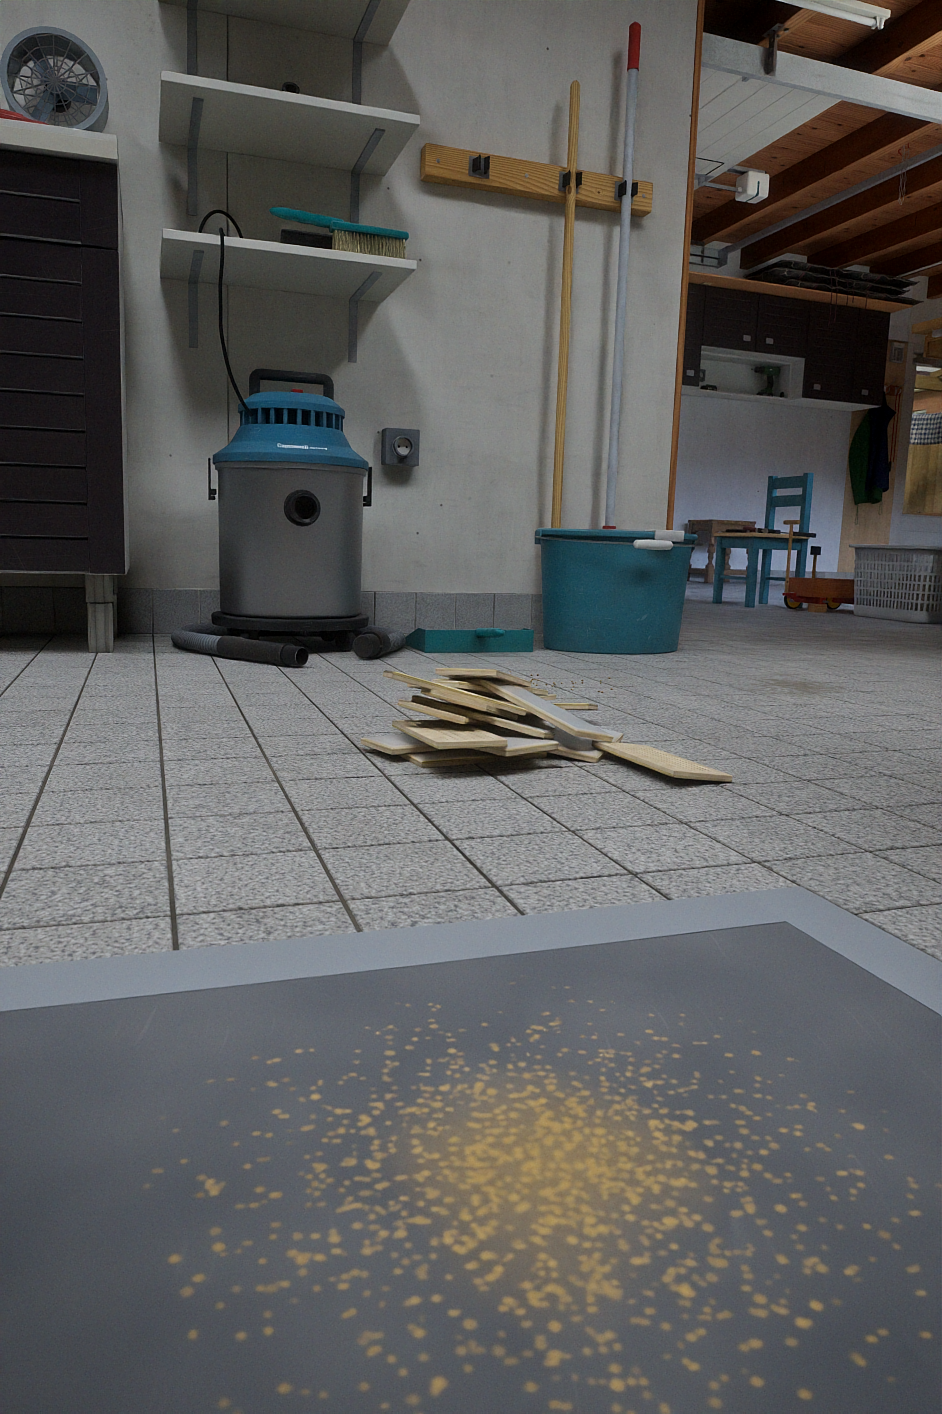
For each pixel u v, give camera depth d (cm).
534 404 238.0
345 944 52.9
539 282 233.1
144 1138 35.2
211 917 56.8
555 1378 25.5
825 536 776.5
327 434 186.5
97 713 119.6
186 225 205.4
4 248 158.5
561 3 223.3
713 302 669.8
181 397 211.1
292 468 180.6
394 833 74.5
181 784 86.9
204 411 213.1
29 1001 45.1
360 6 196.3
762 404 736.9
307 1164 34.1
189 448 213.4
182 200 204.3
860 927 57.6
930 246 688.6
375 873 65.4
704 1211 32.3
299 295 215.5
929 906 62.4
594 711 133.3
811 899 62.1
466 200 224.0
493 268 228.8
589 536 200.9
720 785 93.6
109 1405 24.1
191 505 215.6
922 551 337.0
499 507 239.5
